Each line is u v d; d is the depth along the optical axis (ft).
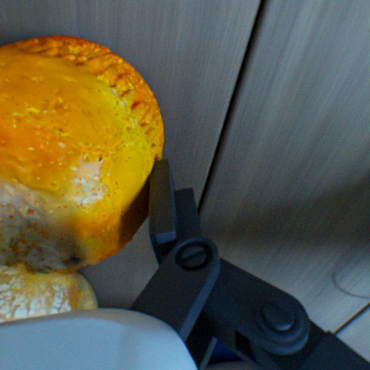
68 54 0.276
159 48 0.358
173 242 0.228
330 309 0.701
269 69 0.363
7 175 0.220
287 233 0.546
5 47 0.279
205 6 0.326
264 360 0.179
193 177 0.480
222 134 0.443
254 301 0.188
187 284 0.188
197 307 0.181
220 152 0.449
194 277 0.191
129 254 0.625
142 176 0.292
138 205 0.295
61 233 0.253
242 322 0.177
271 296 0.187
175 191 0.311
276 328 0.168
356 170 0.446
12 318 0.497
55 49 0.275
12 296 0.509
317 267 0.603
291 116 0.400
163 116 0.416
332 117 0.396
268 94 0.383
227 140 0.432
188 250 0.215
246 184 0.481
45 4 0.338
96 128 0.240
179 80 0.381
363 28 0.327
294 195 0.487
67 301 0.570
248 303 0.187
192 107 0.404
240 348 0.202
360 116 0.392
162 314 0.173
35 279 0.545
